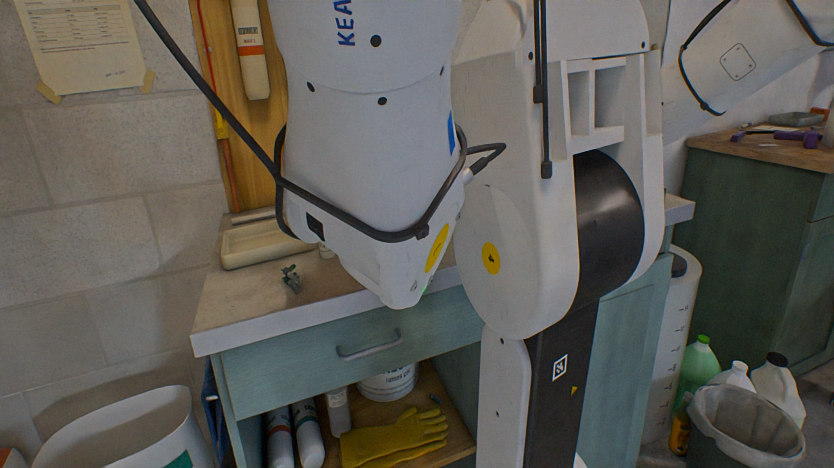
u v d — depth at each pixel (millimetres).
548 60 349
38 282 1009
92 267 1041
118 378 1143
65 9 881
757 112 1801
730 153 1522
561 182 350
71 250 1014
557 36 350
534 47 339
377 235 190
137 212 1043
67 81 915
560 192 350
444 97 175
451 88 423
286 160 210
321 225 238
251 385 698
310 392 744
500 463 540
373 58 135
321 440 977
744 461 1077
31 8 862
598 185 400
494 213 399
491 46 361
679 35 1513
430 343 813
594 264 383
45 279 1012
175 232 1089
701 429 1176
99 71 930
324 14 125
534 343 448
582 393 525
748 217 1512
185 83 1000
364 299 709
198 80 190
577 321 467
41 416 1100
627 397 1113
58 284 1025
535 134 334
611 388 1074
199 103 1024
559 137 354
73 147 957
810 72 1849
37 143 931
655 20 1464
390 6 124
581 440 1092
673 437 1417
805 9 373
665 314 1282
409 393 1158
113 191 1011
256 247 884
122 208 1028
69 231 1001
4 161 919
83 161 971
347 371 761
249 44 940
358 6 122
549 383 474
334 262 806
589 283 388
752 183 1483
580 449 1103
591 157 430
